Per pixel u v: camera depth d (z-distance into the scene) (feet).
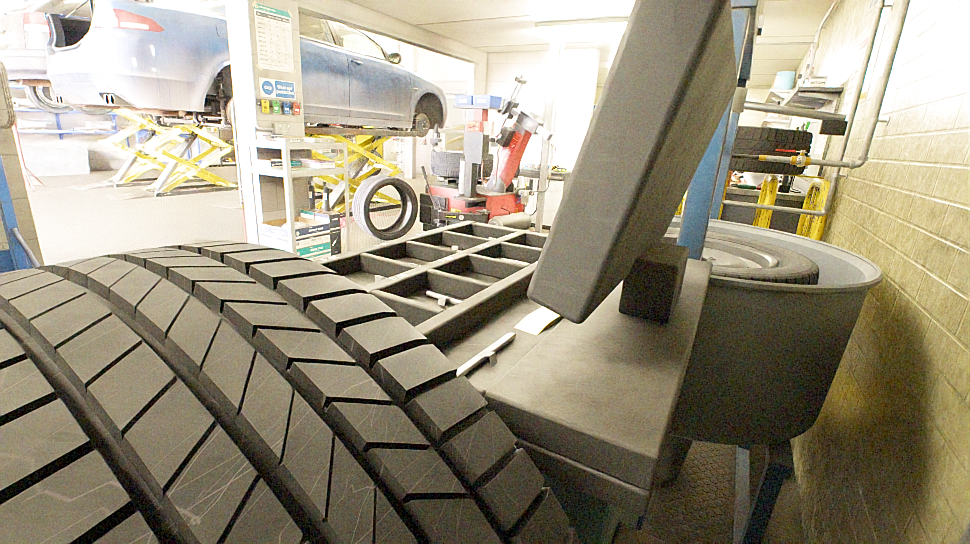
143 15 11.169
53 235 13.119
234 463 0.519
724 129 2.611
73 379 0.541
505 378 1.250
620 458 1.016
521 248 2.764
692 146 1.607
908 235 3.473
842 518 3.480
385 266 2.317
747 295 3.008
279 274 0.876
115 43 10.994
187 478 0.484
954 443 2.265
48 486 0.425
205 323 0.678
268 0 9.951
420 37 15.181
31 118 25.092
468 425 0.797
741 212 8.504
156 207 18.012
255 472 0.522
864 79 5.546
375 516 0.563
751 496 4.776
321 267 0.977
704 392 3.308
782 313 3.020
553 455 1.114
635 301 1.723
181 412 0.539
